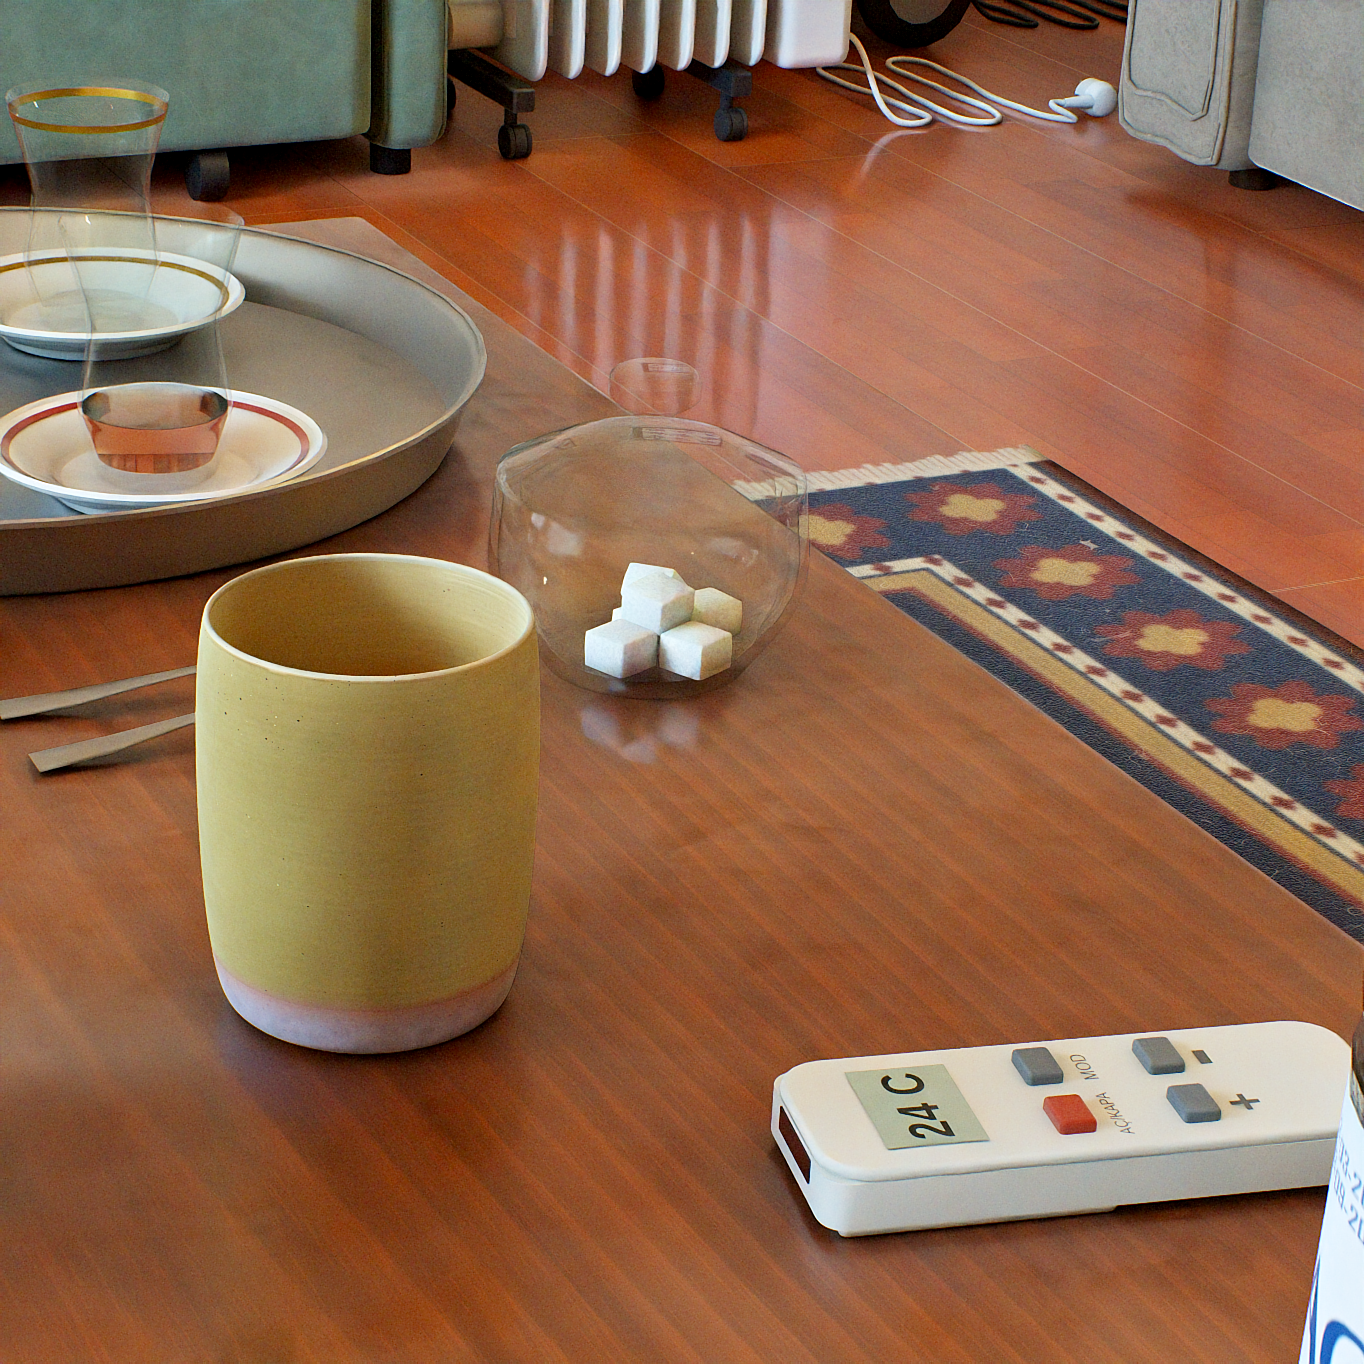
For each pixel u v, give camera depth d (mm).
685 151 3410
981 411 2699
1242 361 2849
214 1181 759
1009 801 960
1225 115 3261
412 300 1294
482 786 787
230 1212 748
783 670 1040
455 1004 809
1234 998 858
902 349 2839
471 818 788
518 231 3117
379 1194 757
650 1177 768
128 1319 709
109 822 924
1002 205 3272
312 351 1296
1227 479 2576
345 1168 766
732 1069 815
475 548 1124
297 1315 712
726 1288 729
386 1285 724
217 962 821
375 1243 739
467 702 776
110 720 985
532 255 3048
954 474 2525
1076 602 2311
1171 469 2591
